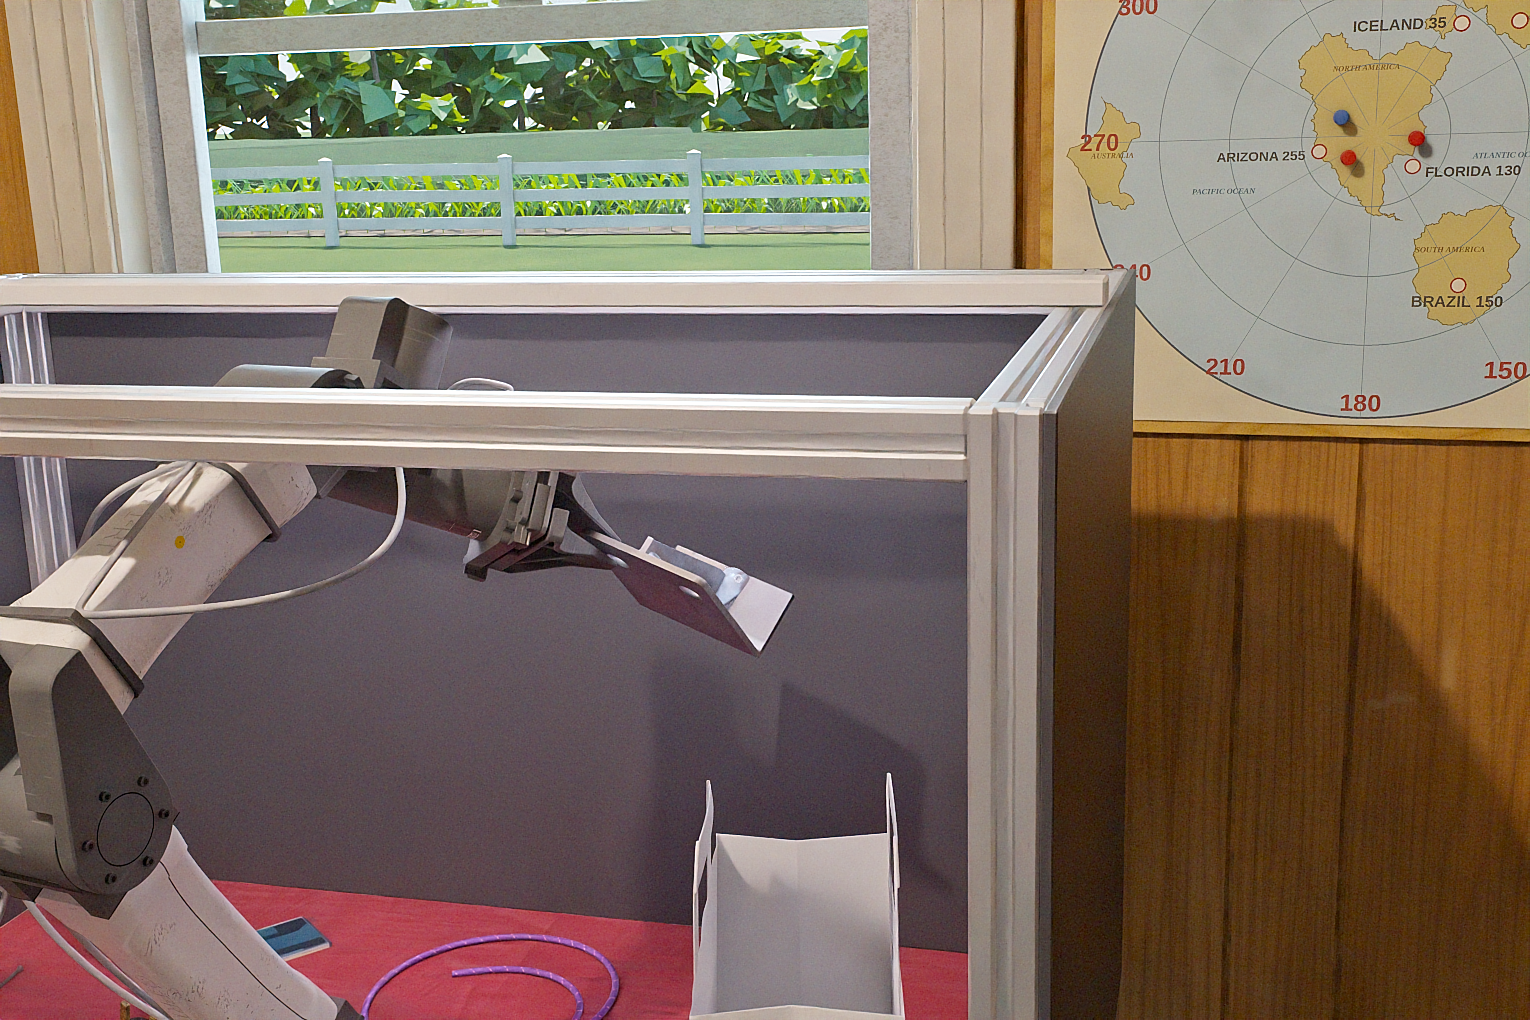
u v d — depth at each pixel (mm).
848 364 1305
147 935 865
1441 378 1481
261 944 946
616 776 1439
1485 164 1433
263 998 949
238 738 1529
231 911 922
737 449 711
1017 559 689
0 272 1914
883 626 1346
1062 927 771
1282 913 1645
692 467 716
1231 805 1639
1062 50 1512
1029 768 708
